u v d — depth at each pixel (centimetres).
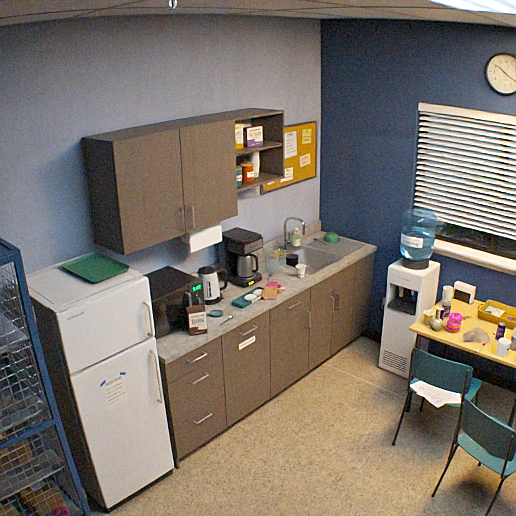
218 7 276.2
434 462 328.7
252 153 367.2
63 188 286.7
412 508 292.7
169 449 316.8
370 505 298.4
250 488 316.7
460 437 285.7
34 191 273.5
